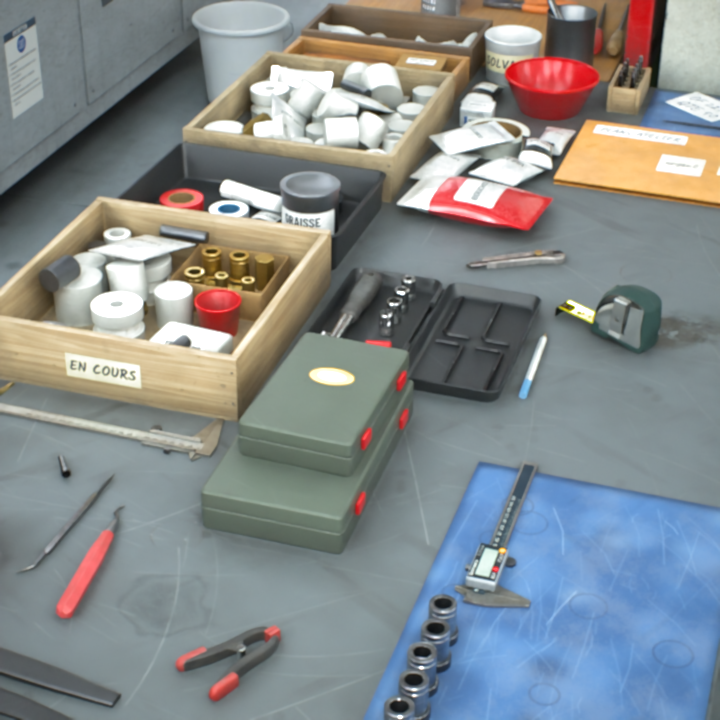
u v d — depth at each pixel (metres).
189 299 1.767
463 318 1.812
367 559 1.423
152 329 1.781
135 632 1.333
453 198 2.025
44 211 4.033
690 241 2.003
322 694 1.268
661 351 1.757
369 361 1.569
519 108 2.385
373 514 1.483
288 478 1.458
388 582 1.394
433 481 1.532
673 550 1.435
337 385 1.528
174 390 1.624
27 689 1.270
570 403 1.659
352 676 1.287
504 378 1.665
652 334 1.735
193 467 1.549
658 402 1.662
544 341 1.761
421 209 2.038
